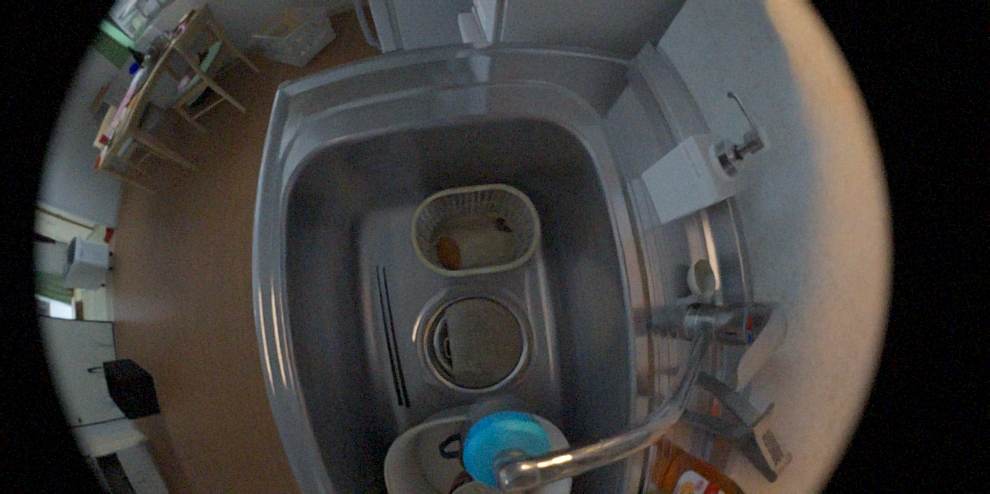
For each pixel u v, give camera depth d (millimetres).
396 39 610
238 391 936
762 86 111
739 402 129
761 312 124
